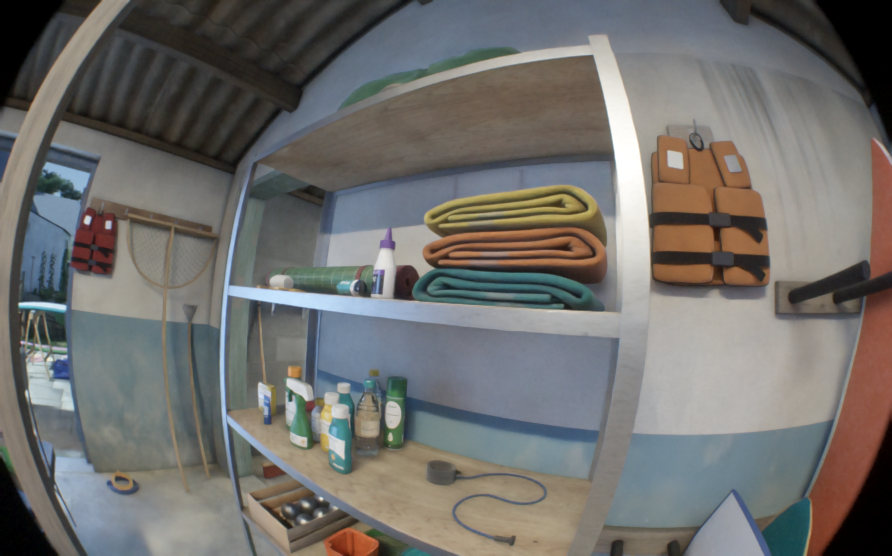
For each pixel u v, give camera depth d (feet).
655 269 1.923
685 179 1.795
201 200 5.653
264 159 2.930
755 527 0.559
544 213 1.587
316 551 2.213
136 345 4.278
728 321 1.692
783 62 1.100
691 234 1.752
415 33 3.820
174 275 5.190
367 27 4.480
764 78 1.351
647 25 2.090
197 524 3.155
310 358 3.797
